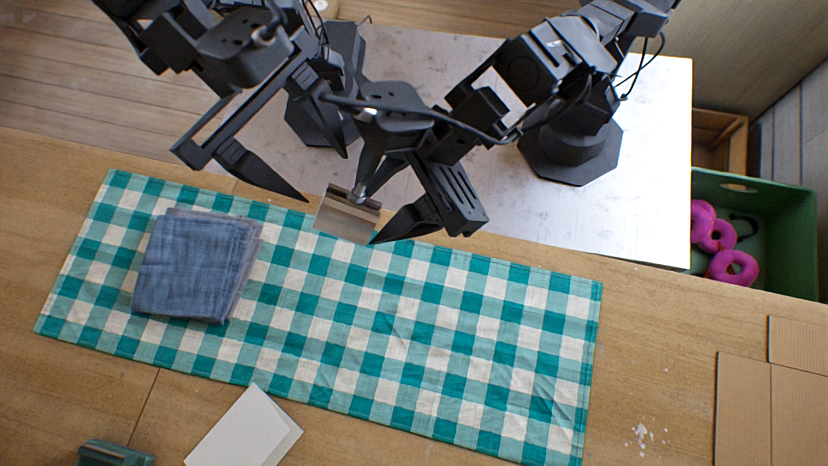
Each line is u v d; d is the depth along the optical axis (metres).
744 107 1.594
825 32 1.271
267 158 1.018
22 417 0.725
